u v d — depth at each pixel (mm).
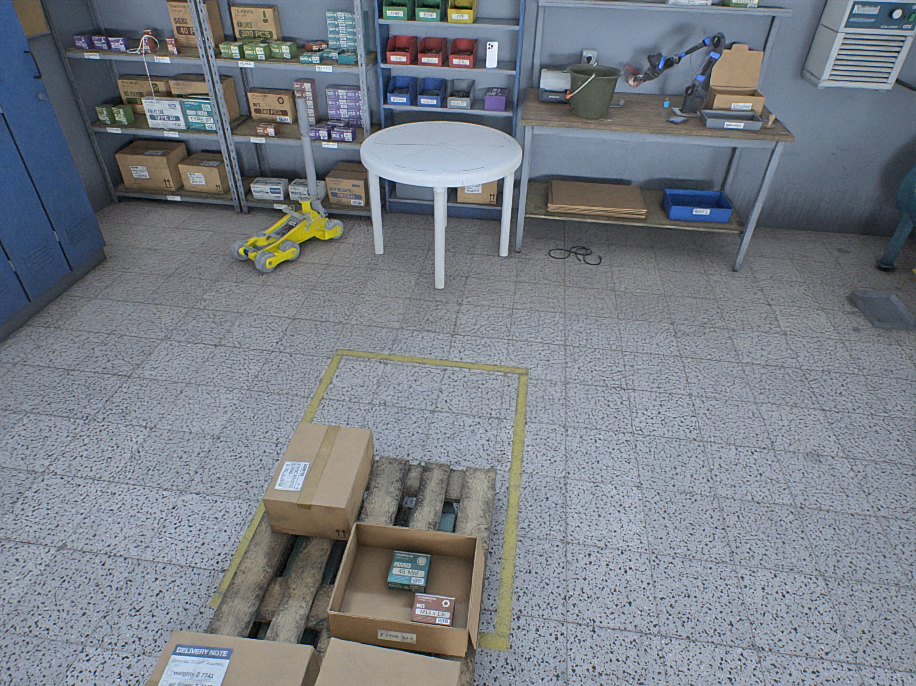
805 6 3446
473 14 3517
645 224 3730
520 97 3974
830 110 3758
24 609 1914
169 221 4163
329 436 2112
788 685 1775
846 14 3170
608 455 2494
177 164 4344
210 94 3790
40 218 3140
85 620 1889
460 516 2064
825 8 3399
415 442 2531
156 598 1953
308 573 1880
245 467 2403
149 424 2585
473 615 1684
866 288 3624
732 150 3988
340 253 3843
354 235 4049
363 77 3592
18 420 2588
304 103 3504
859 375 2952
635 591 2006
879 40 3249
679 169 4114
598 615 1936
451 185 3091
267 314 3274
